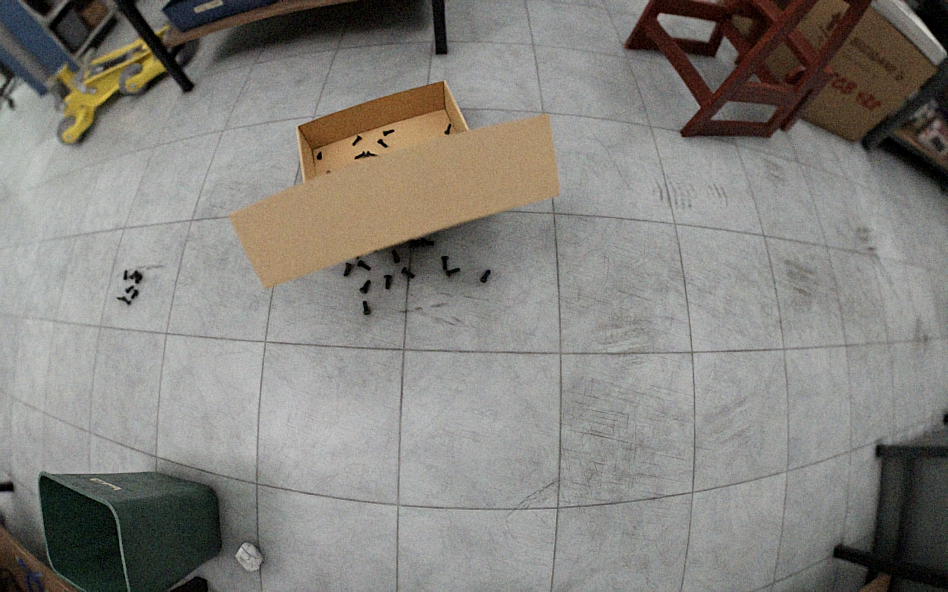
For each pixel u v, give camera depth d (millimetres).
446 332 698
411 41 921
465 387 671
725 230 746
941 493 315
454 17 953
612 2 993
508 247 740
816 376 644
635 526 589
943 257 721
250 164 818
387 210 361
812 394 633
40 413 648
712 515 582
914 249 731
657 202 765
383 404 665
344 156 808
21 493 570
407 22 951
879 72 518
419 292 719
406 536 600
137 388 674
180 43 753
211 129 864
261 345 698
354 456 641
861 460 571
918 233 750
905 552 361
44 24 726
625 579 559
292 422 657
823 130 857
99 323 719
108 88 877
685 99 858
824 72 548
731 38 771
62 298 743
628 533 586
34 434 629
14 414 642
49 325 722
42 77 642
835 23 503
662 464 619
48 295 749
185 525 485
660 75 883
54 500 355
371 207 356
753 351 669
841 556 479
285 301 721
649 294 709
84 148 910
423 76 876
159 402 666
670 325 691
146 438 643
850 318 677
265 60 935
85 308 732
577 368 675
